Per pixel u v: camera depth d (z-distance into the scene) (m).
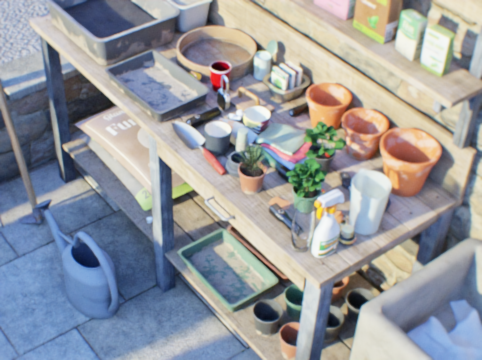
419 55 2.322
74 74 3.816
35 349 3.220
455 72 2.274
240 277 3.175
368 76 2.747
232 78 3.024
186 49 3.168
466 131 2.380
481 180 2.507
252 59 3.049
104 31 3.215
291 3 2.569
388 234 2.439
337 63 2.785
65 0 3.357
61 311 3.364
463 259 2.461
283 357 2.896
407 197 2.558
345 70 2.764
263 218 2.495
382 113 2.694
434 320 2.452
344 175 2.618
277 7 3.008
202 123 2.835
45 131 3.949
